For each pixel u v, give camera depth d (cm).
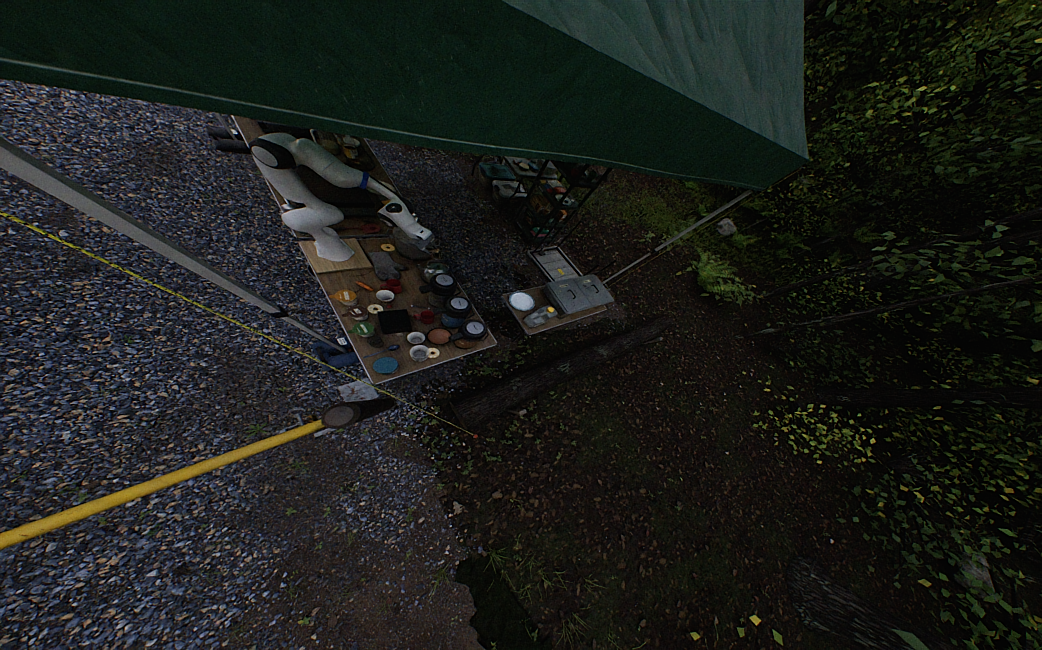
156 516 121.3
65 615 102.0
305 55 32.8
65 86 28.3
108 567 110.2
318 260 134.4
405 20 33.2
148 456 128.2
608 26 47.5
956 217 799.5
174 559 117.7
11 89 174.2
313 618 125.8
